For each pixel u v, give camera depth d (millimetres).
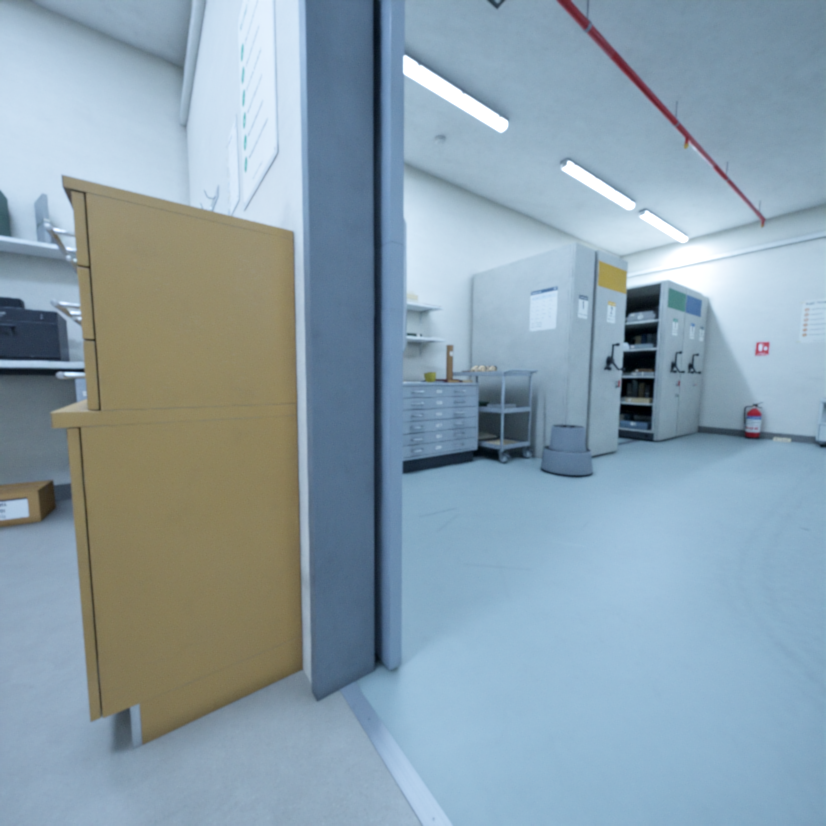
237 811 673
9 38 2088
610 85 2700
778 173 3830
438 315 4106
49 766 749
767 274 4927
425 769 748
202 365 803
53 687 939
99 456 712
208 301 800
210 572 845
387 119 866
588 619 1219
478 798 697
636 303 5794
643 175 3885
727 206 4564
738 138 3281
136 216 717
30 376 2244
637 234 5461
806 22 2216
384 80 868
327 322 840
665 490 2650
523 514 2161
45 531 1881
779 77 2618
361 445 918
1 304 1843
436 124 3126
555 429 3114
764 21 2211
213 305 806
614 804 689
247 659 911
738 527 1991
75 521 700
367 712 872
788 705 901
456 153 3527
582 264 3387
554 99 2838
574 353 3425
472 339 4400
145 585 773
